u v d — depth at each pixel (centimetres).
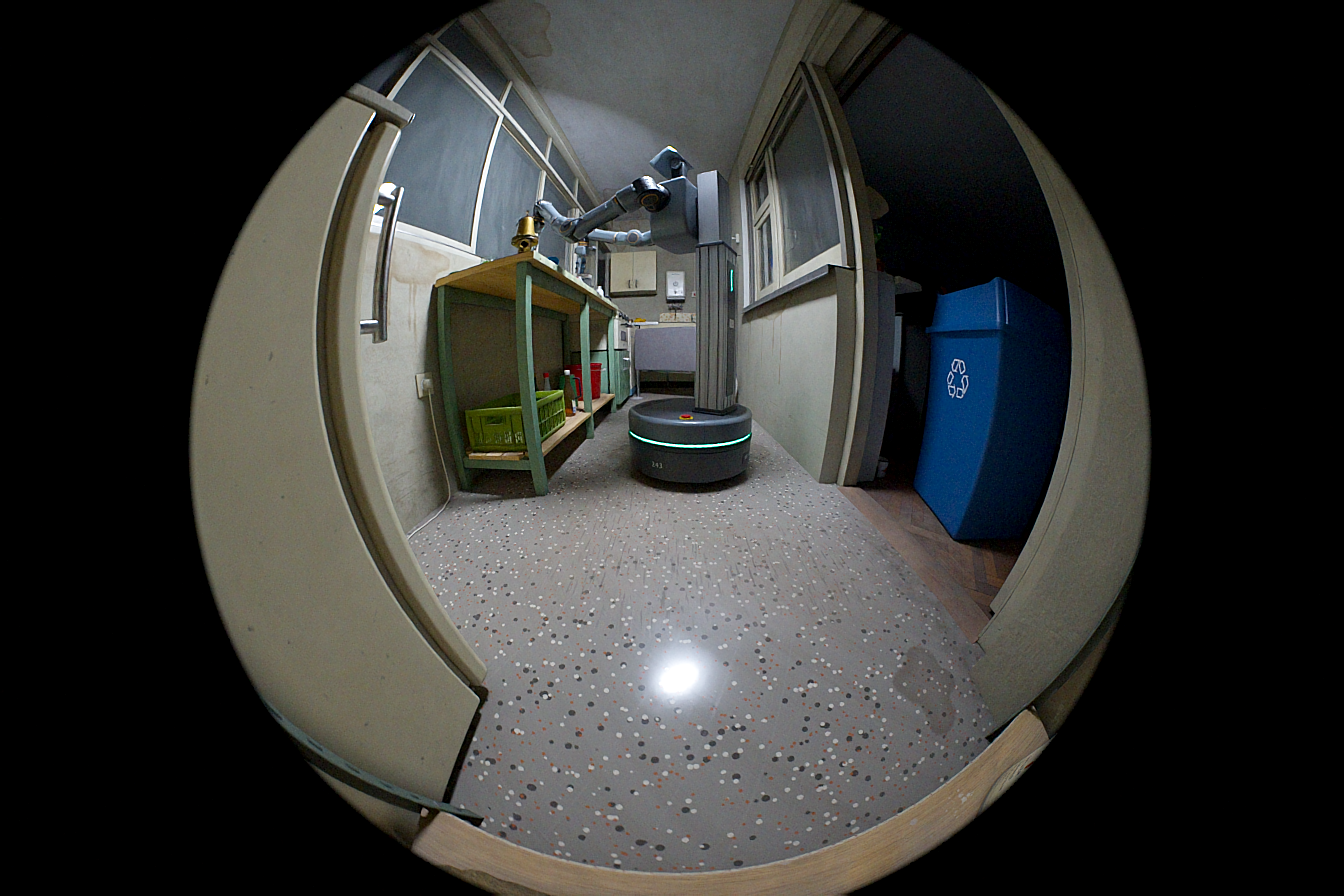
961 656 26.3
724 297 93.5
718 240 87.6
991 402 46.1
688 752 25.4
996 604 29.9
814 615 49.5
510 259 71.8
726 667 40.6
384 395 59.5
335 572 11.5
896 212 197.6
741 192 186.7
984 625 28.8
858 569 60.4
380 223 37.6
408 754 8.3
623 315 236.5
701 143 158.7
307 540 9.1
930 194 129.7
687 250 106.3
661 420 100.9
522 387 87.2
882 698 26.9
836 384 95.7
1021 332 32.3
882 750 17.5
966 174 66.8
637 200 78.7
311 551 9.3
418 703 15.0
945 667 26.3
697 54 51.2
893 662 33.1
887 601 48.2
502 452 98.7
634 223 339.5
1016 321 32.9
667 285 356.1
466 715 21.9
